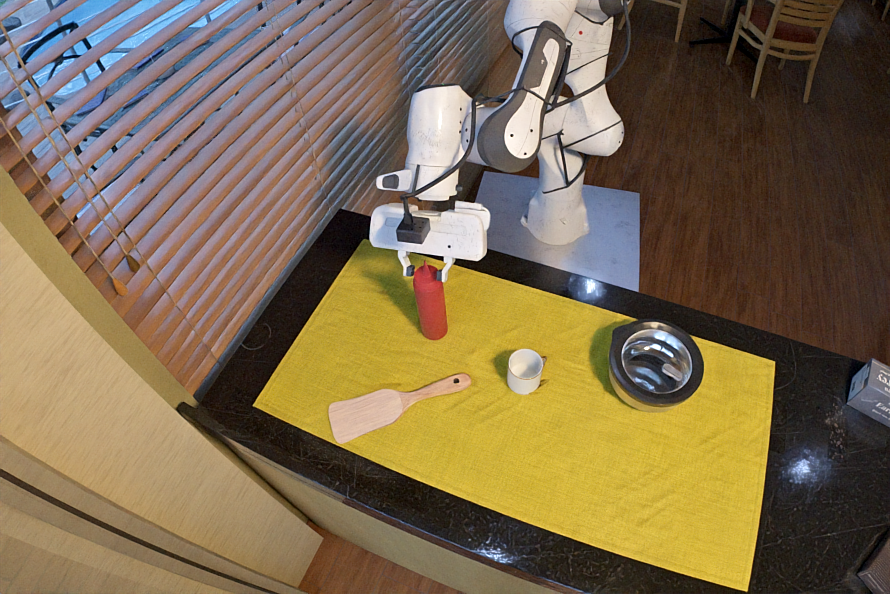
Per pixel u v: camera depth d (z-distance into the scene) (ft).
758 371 3.084
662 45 11.513
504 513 2.685
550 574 2.345
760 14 9.416
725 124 9.465
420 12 5.227
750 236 7.630
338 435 2.995
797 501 2.554
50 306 1.814
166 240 3.107
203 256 3.395
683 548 2.481
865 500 2.488
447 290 3.626
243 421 3.090
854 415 2.824
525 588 3.082
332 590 4.965
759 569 2.358
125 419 2.354
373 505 2.609
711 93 10.167
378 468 2.882
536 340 3.338
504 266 3.734
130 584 4.501
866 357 6.162
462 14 6.091
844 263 7.196
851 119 9.629
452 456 2.903
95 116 2.310
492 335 3.383
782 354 3.146
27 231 1.854
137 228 2.789
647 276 7.258
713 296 6.976
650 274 7.277
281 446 2.983
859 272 7.068
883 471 2.574
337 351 3.370
